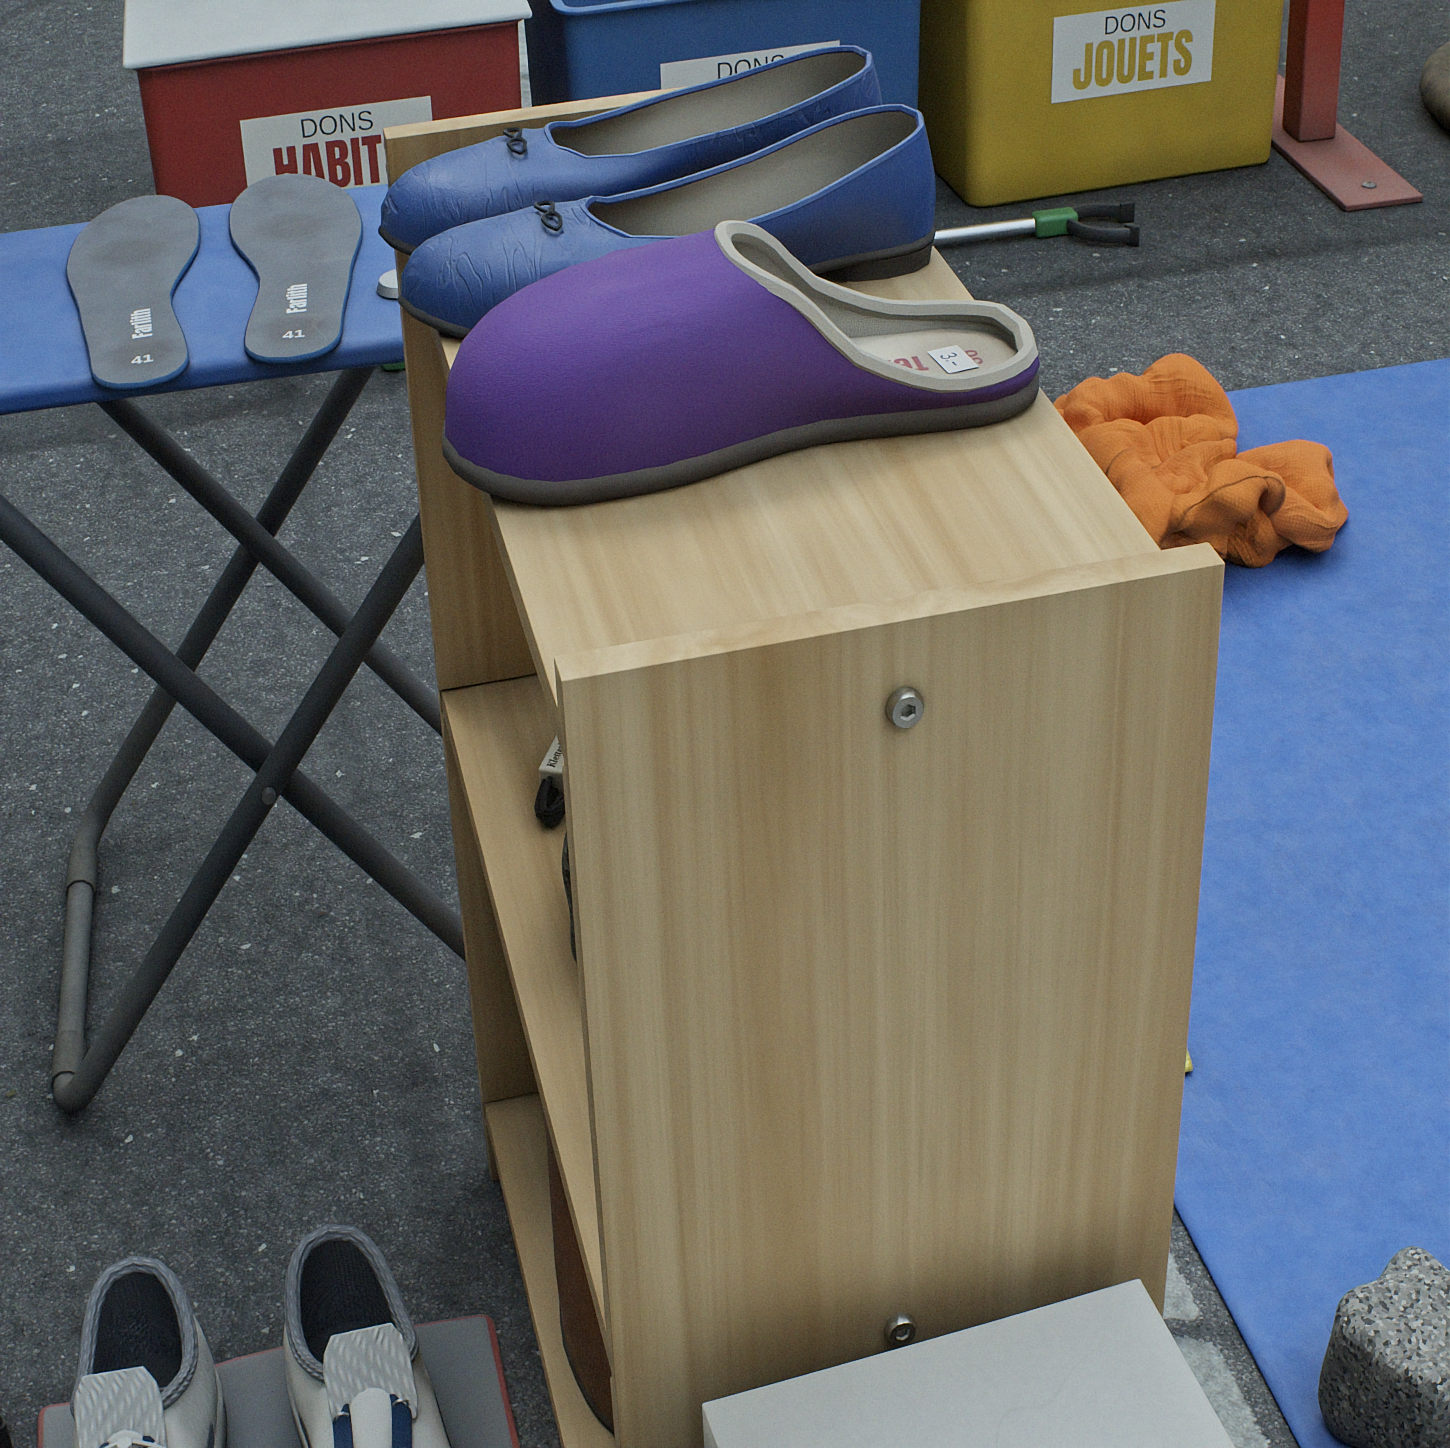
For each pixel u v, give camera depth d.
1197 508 2.025
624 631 0.884
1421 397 2.338
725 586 0.906
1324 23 2.790
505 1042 1.497
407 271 1.085
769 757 0.850
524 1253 1.413
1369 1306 1.313
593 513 0.954
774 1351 0.986
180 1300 1.336
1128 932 0.928
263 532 1.719
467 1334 1.438
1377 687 1.942
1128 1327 0.976
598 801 0.841
